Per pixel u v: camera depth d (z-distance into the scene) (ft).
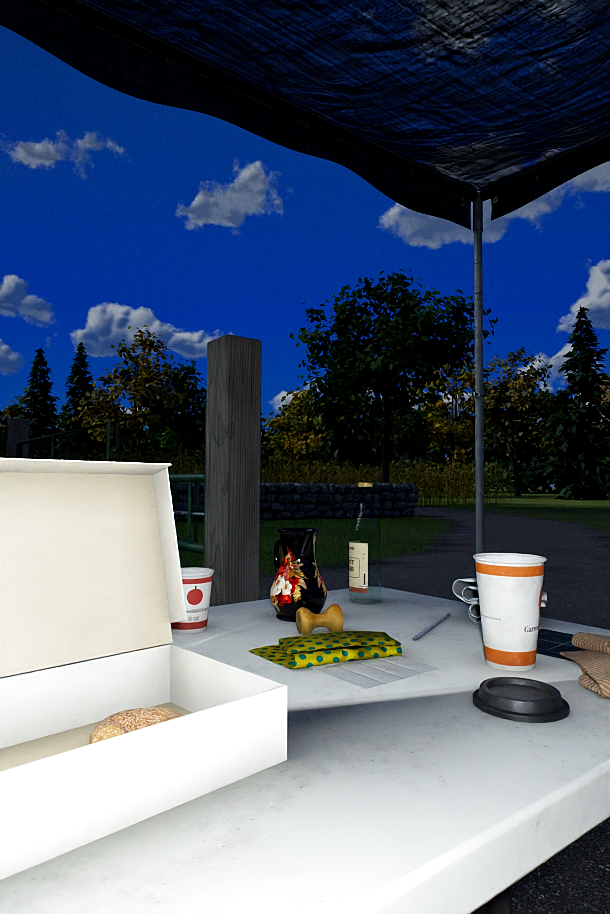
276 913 1.041
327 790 1.462
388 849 1.226
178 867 1.164
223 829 1.294
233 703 1.507
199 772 1.432
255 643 2.819
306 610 2.984
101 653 1.883
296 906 1.058
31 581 1.804
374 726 1.853
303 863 1.179
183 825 1.308
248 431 6.473
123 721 1.638
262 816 1.345
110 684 1.893
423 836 1.272
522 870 1.351
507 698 1.946
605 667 2.266
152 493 2.171
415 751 1.680
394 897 1.105
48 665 1.769
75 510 1.959
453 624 3.233
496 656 2.452
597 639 2.615
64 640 1.819
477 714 1.956
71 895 1.083
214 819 1.332
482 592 2.499
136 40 6.380
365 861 1.186
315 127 7.900
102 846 1.230
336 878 1.134
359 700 2.077
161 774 1.362
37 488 1.897
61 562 1.881
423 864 1.179
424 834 1.280
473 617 3.344
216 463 6.437
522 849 1.353
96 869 1.157
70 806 1.218
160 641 2.028
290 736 1.776
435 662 2.532
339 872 1.152
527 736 1.786
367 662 2.523
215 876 1.138
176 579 2.054
